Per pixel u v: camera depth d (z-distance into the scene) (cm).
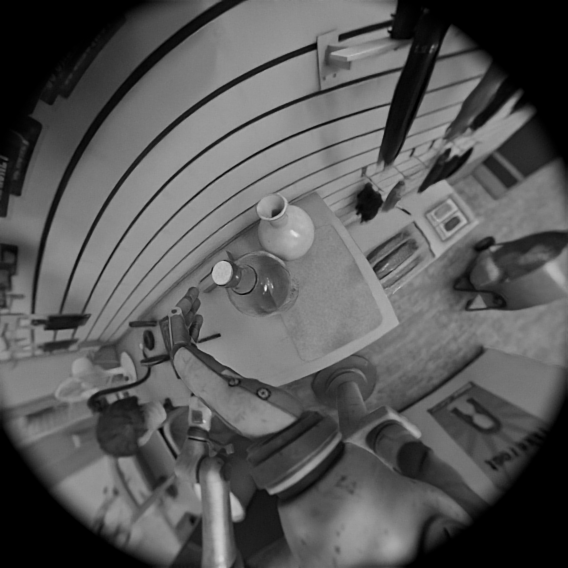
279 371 44.0
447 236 67.1
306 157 33.6
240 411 7.2
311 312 43.7
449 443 42.1
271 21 7.1
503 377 46.1
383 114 23.9
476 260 86.1
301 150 30.8
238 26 7.0
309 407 119.3
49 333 28.9
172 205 28.9
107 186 15.9
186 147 19.3
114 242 25.7
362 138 30.9
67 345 30.0
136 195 21.2
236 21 6.5
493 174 73.0
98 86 6.3
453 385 72.7
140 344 60.6
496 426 31.7
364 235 84.6
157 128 13.9
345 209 69.3
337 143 32.5
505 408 34.1
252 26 7.2
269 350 45.7
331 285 43.2
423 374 94.5
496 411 36.6
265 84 14.3
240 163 29.6
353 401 73.8
